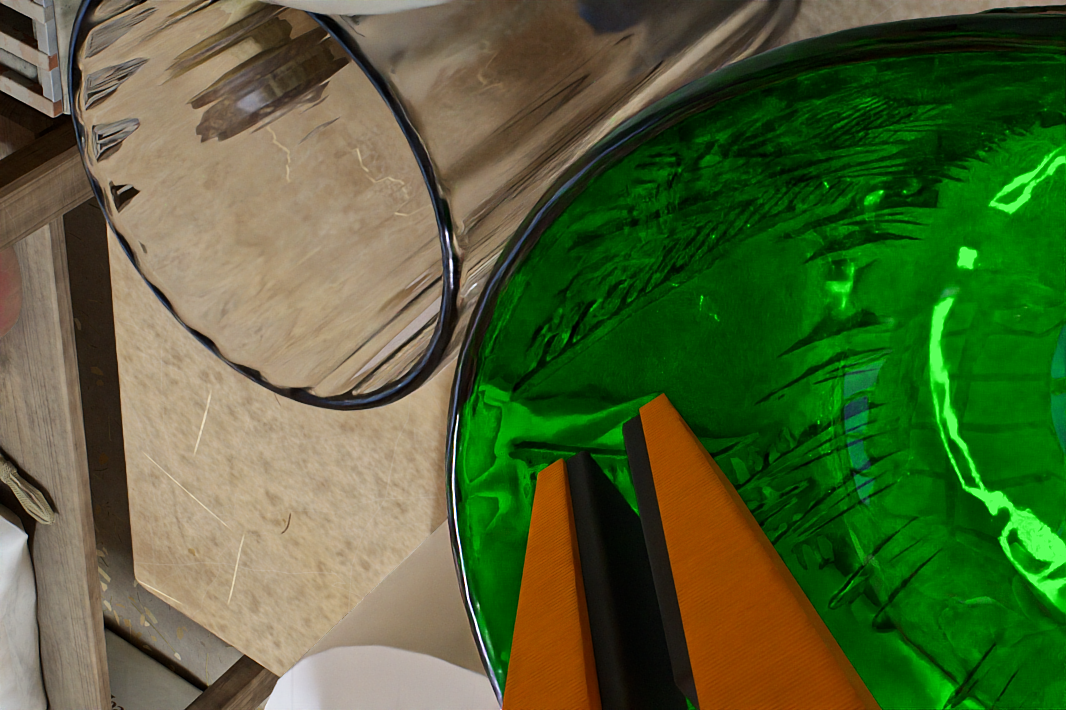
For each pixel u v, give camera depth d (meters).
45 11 1.319
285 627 0.469
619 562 0.123
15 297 1.589
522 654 0.115
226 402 0.431
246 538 0.458
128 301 0.434
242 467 0.442
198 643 2.379
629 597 0.120
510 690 0.112
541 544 0.125
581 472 0.131
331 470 0.419
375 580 0.432
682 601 0.108
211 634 2.345
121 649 2.447
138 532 0.490
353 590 0.440
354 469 0.413
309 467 0.424
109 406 2.201
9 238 1.420
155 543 0.487
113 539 2.371
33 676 1.960
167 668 2.449
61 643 1.924
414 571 0.327
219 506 0.458
